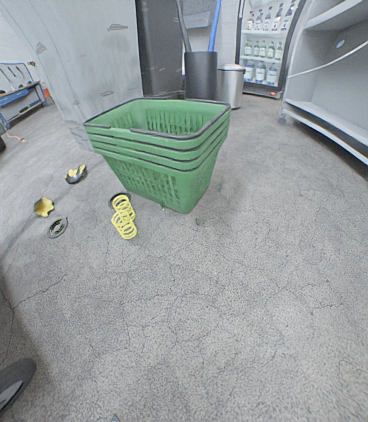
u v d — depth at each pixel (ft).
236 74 3.432
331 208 1.705
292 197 1.885
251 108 4.339
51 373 0.840
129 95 2.597
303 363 0.799
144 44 2.327
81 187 2.390
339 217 1.601
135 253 1.576
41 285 1.372
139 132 1.100
